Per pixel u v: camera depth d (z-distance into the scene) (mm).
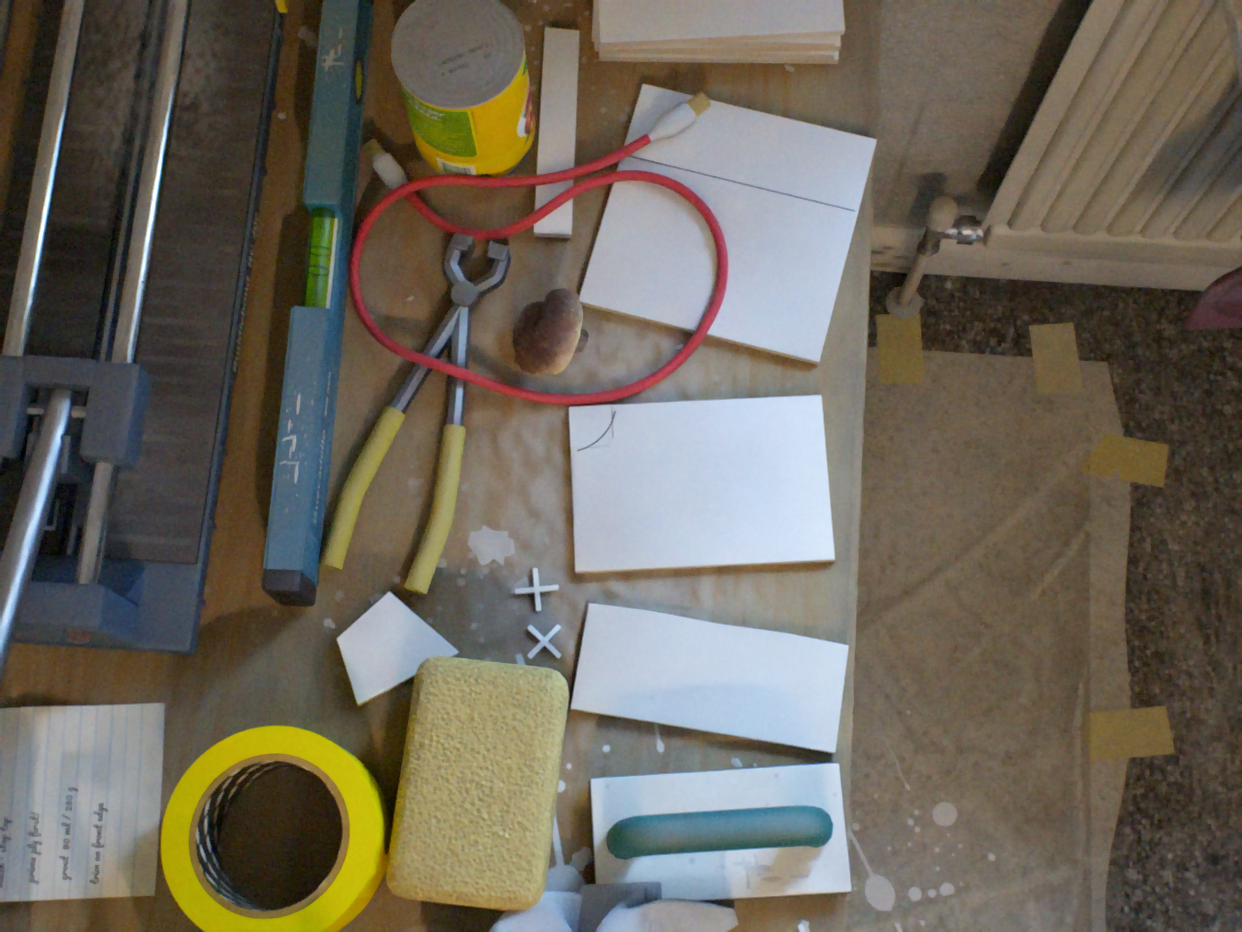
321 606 988
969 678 1767
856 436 1010
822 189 1045
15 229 1029
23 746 964
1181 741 1748
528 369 1004
